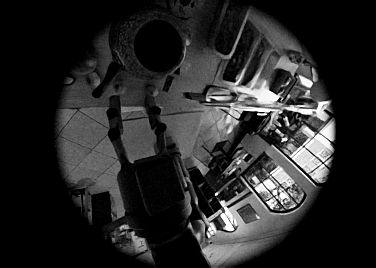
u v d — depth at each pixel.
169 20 0.148
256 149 3.201
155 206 0.069
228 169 2.905
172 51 0.219
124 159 0.103
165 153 0.123
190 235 0.091
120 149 0.101
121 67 0.225
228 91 0.611
